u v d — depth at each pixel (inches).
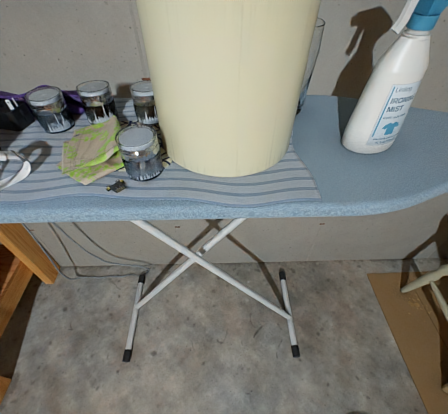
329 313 47.42
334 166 18.77
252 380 40.87
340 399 39.29
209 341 44.55
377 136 18.51
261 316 47.18
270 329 45.73
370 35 24.92
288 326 45.48
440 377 41.01
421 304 48.25
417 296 49.22
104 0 22.62
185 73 13.46
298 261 54.33
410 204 17.16
